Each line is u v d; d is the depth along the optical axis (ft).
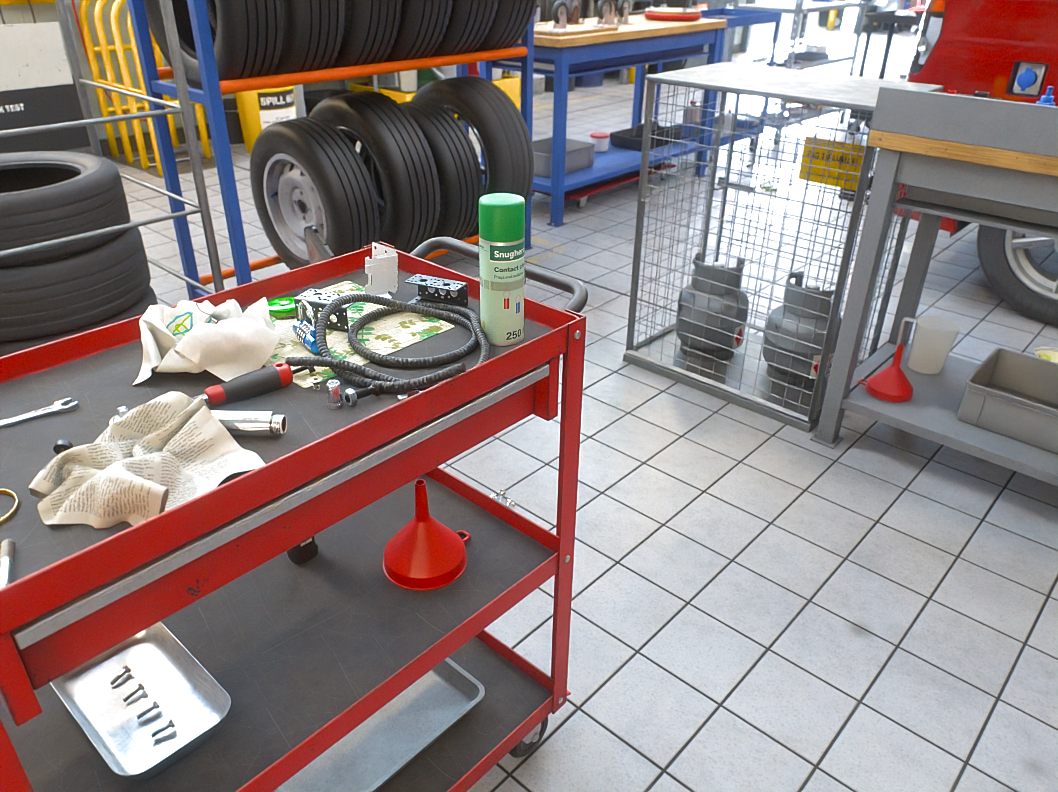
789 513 6.906
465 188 10.851
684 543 6.546
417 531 3.915
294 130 9.571
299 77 8.846
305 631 3.669
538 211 14.464
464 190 10.850
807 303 8.208
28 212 7.328
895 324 8.539
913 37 41.897
